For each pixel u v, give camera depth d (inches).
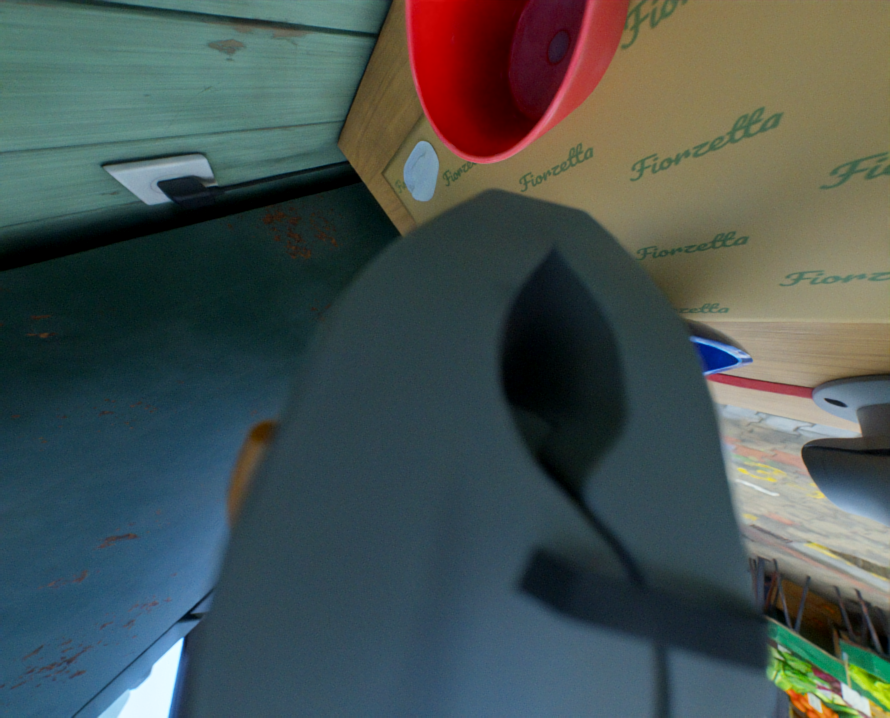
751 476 66.71
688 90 5.19
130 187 8.88
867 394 7.51
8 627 10.08
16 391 9.20
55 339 9.54
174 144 8.38
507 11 5.30
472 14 4.98
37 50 4.79
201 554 14.05
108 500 11.26
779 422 46.25
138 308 10.79
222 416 13.50
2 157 6.39
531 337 2.36
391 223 18.03
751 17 4.22
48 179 7.56
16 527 9.76
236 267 12.71
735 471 69.28
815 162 5.03
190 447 12.84
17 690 10.54
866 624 87.82
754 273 7.10
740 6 4.19
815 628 118.45
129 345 10.81
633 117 5.95
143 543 12.33
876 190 4.89
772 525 84.10
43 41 4.71
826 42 4.04
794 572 110.78
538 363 2.21
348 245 16.28
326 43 7.28
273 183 14.00
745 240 6.63
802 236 5.97
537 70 6.04
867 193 4.98
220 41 6.01
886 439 6.69
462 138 6.11
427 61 5.14
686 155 5.97
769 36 4.26
